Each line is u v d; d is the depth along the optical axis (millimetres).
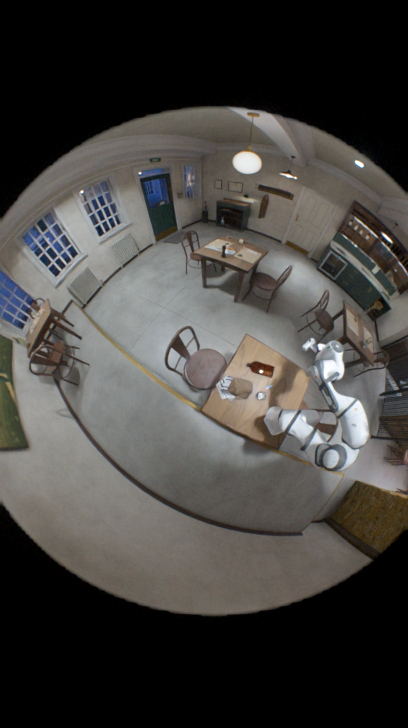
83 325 1541
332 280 2500
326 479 983
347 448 255
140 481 1011
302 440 474
